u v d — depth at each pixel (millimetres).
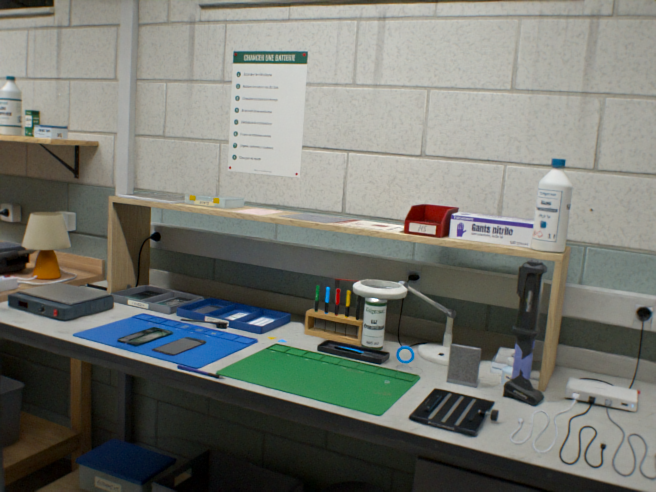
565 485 1269
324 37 2098
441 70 1945
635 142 1736
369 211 2099
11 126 2593
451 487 1367
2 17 2738
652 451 1337
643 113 1719
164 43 2378
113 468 2251
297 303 2235
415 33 1966
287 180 2218
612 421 1478
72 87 2602
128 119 2446
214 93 2307
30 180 2770
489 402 1518
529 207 1879
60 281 2438
